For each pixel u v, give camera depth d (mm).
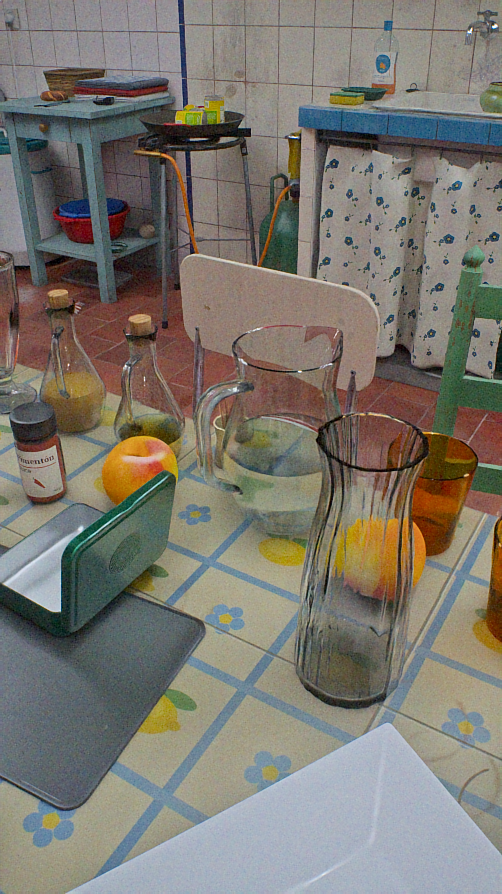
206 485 740
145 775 466
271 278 1094
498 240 2142
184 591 610
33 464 685
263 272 1098
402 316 2475
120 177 3451
